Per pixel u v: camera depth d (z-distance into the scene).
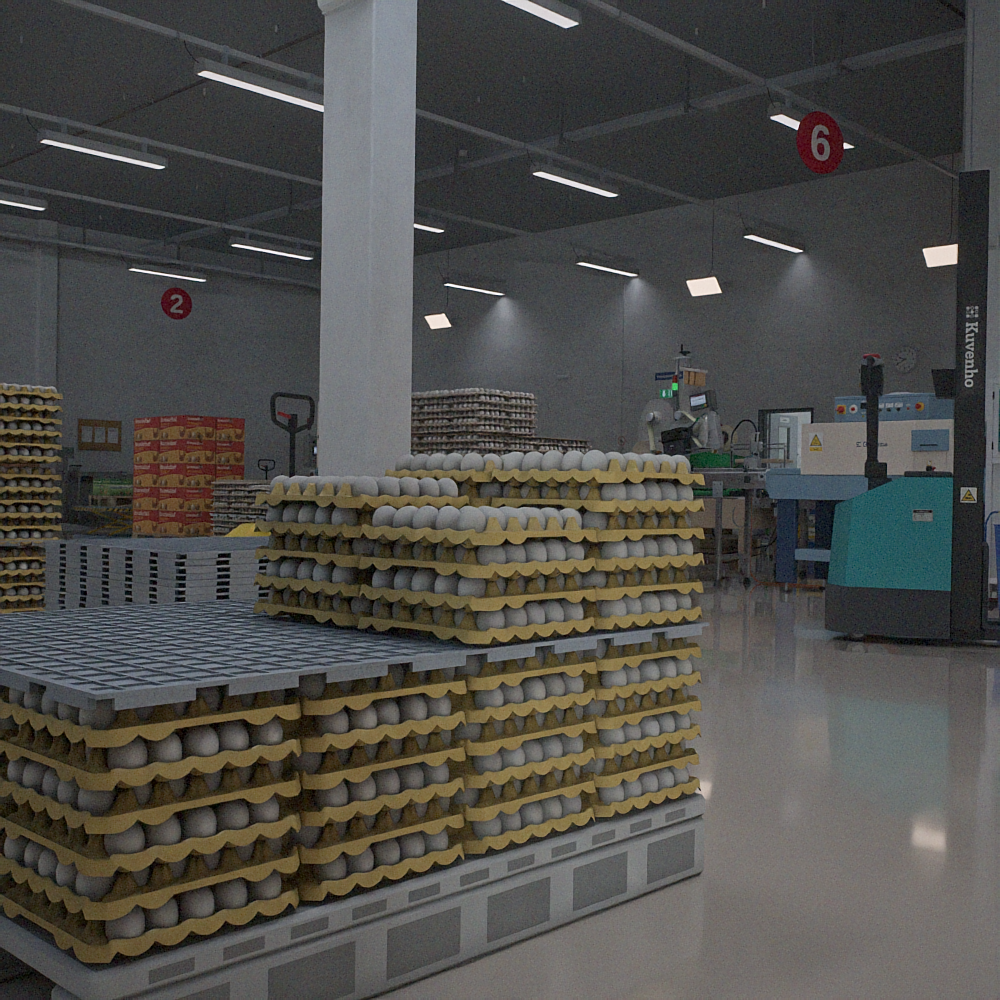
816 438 8.534
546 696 1.912
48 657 1.628
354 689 1.630
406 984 1.687
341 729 1.593
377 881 1.635
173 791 1.442
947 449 7.854
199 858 1.459
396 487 2.054
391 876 1.654
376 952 1.634
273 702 1.535
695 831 2.172
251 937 1.488
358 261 5.137
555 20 9.747
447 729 1.722
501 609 1.858
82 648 1.742
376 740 1.628
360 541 2.011
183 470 13.588
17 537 4.554
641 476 2.044
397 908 1.660
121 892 1.384
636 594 2.039
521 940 1.854
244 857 1.515
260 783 1.517
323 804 1.594
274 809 1.521
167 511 13.830
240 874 1.478
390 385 5.176
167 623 2.063
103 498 15.838
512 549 1.837
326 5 5.211
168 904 1.419
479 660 1.826
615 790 2.023
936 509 5.616
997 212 9.955
